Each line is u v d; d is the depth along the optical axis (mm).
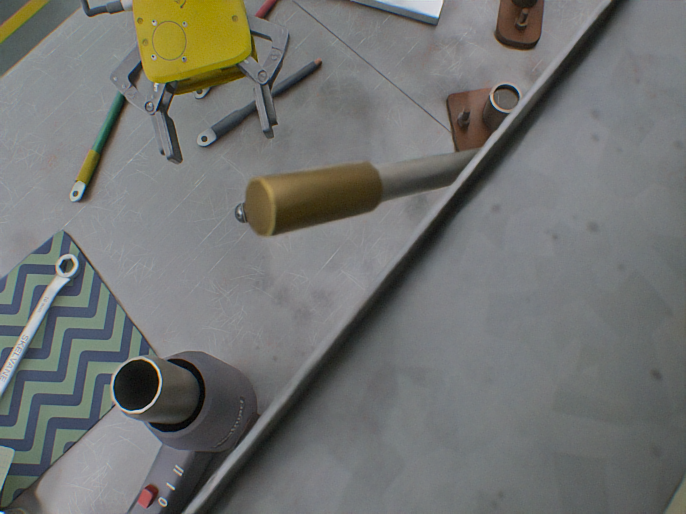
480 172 226
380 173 206
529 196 222
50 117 699
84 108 703
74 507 573
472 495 191
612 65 239
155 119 490
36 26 1812
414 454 195
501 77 715
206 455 552
